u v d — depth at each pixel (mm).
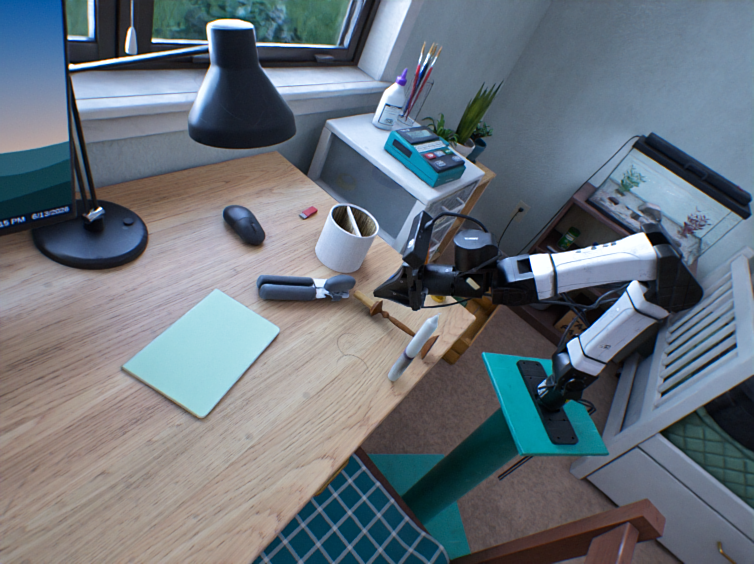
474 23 1654
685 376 1648
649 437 1586
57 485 519
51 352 620
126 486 545
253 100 527
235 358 719
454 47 1659
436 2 1371
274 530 576
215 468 599
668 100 1997
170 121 900
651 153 1839
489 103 1763
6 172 550
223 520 561
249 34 510
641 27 1956
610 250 717
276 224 1003
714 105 1915
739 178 1958
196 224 904
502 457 1052
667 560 1713
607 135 2180
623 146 2027
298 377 749
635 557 1666
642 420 1600
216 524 555
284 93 1075
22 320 635
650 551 1711
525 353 2253
